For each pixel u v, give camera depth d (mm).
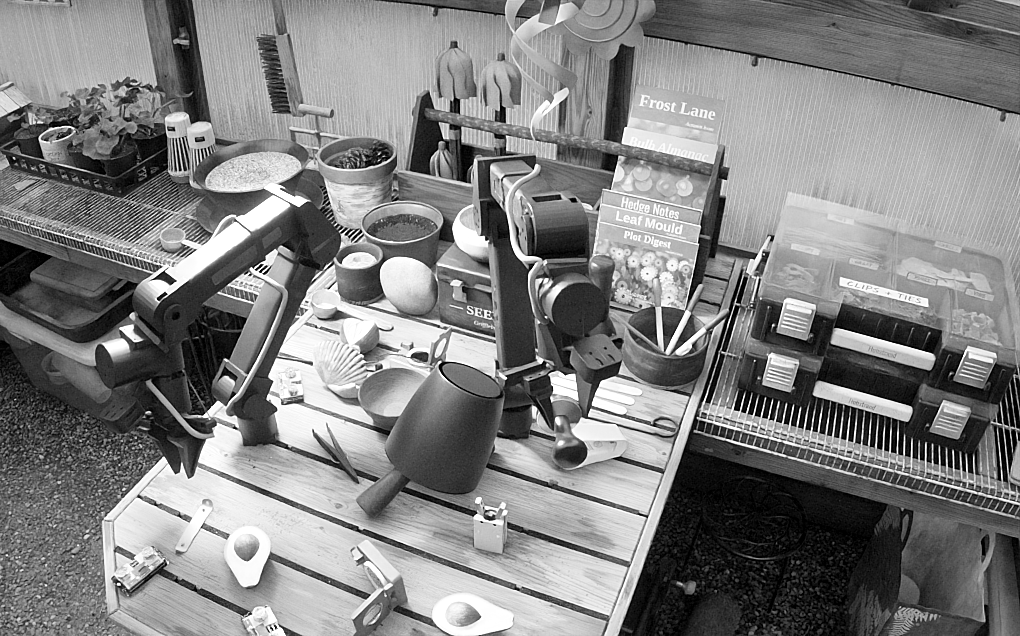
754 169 1684
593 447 1253
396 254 1607
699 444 1404
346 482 1213
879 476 1288
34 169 2062
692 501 2223
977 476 1245
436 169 1698
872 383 1328
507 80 1617
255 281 1661
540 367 979
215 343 2667
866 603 1742
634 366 1399
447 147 1846
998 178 1474
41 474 2218
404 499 1190
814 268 1422
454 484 1134
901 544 1591
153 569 1052
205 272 1047
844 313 1282
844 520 2090
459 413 1109
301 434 1291
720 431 1369
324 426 1307
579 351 904
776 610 1932
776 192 1693
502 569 1093
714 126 1633
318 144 1935
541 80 1763
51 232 1816
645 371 1384
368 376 1329
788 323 1276
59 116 2156
